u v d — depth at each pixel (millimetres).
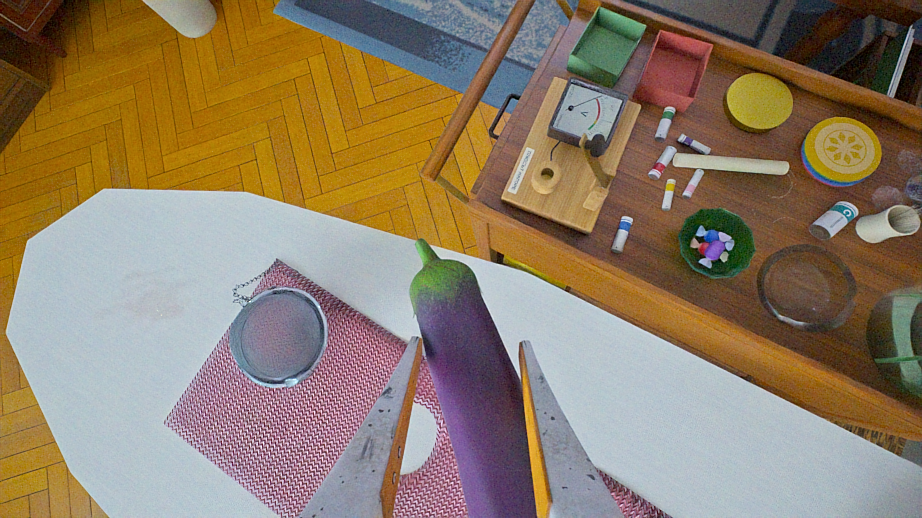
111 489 308
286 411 308
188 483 304
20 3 1277
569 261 574
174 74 1403
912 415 466
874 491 266
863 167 529
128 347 329
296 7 1406
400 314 315
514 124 631
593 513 104
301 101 1339
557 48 628
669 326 661
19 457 1184
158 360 325
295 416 306
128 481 308
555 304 307
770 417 279
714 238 525
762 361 578
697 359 291
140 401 319
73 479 1158
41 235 356
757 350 524
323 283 326
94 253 348
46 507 1149
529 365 164
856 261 530
